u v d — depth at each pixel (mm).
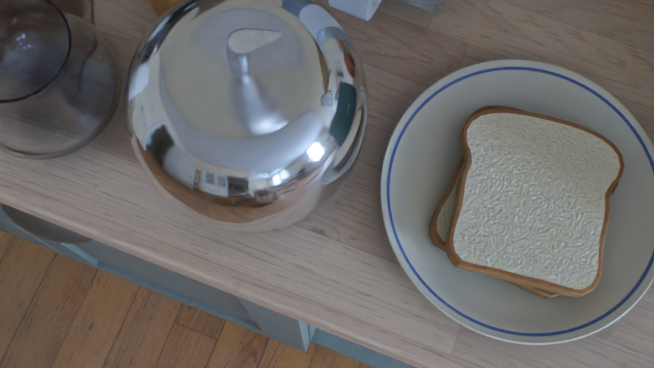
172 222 493
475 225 465
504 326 462
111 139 509
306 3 413
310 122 385
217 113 385
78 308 1323
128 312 1323
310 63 393
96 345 1305
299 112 384
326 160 395
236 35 343
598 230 467
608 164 479
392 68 530
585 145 483
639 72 535
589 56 538
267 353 1310
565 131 485
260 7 401
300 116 384
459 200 470
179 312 1326
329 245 491
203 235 491
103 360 1298
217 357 1305
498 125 485
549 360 474
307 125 384
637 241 485
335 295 482
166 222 493
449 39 539
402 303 482
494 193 471
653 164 495
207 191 389
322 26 405
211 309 1158
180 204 416
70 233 591
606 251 487
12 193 496
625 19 547
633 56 539
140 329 1315
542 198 471
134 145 406
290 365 1305
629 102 528
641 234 486
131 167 503
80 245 1018
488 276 481
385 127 517
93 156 505
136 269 1040
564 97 514
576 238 464
